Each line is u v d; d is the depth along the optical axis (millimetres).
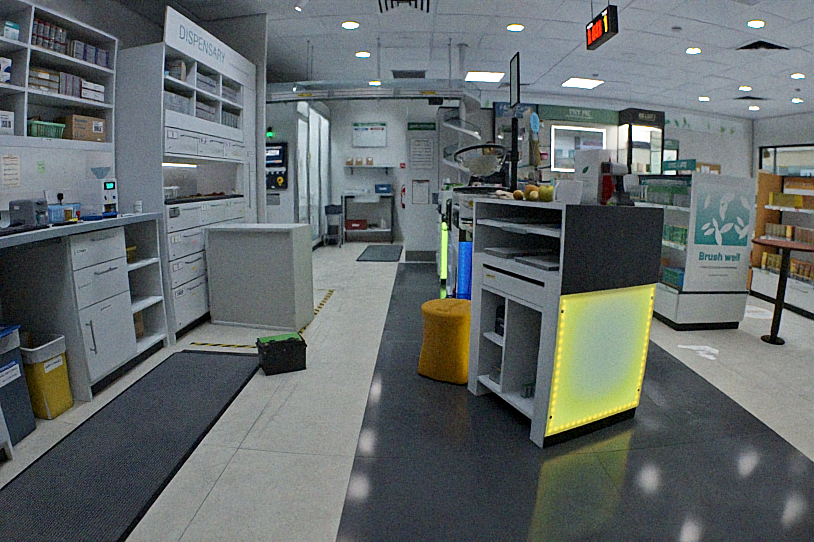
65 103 2231
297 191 6196
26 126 1836
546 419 1773
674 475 1521
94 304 2083
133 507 1314
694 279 3169
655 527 1256
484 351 2286
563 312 1688
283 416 2073
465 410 2164
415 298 4356
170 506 1362
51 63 2075
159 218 2703
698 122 8141
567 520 1349
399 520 1388
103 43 2508
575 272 1672
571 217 1619
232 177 4169
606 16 2904
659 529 1243
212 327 3374
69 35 2234
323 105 7691
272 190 6172
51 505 1225
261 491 1506
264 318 3367
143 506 1331
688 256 3136
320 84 7802
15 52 1739
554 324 1707
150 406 2052
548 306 1736
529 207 2331
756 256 4302
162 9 3730
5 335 1502
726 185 3019
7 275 1915
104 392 2159
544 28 4632
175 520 1295
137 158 2711
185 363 2629
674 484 1466
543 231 1740
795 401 1952
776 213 4199
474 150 6025
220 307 3427
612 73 6262
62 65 2159
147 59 2579
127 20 3542
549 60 5927
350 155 8507
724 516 1239
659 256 1855
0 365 1491
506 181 3133
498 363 2335
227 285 3377
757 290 4233
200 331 3268
